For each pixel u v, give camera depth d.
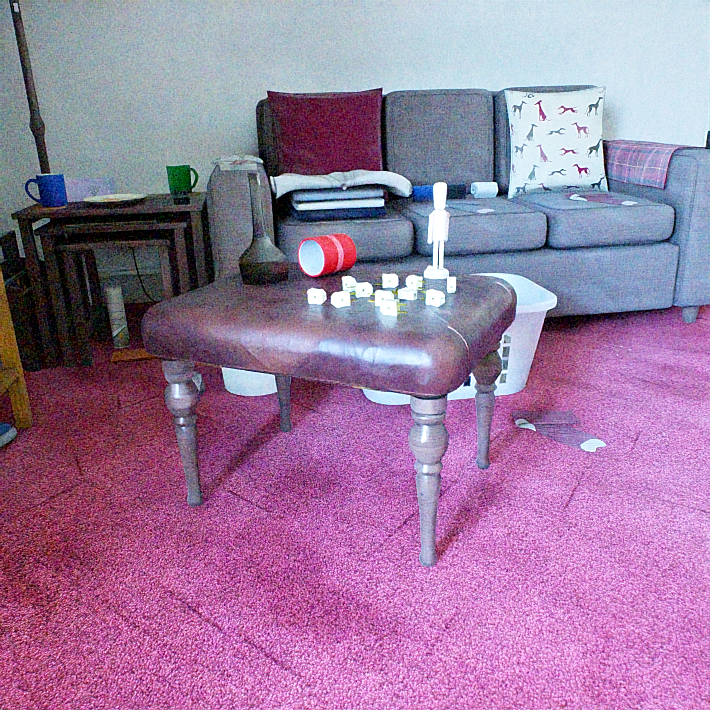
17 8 2.292
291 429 1.706
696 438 1.598
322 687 0.938
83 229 2.051
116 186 2.774
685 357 2.106
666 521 1.285
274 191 2.058
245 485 1.457
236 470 1.521
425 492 1.121
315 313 1.145
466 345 1.058
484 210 2.206
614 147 2.653
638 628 1.026
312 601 1.104
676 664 0.959
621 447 1.567
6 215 2.744
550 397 1.849
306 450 1.601
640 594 1.097
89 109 2.666
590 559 1.184
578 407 1.782
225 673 0.968
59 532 1.314
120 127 2.705
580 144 2.541
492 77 2.870
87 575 1.186
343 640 1.020
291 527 1.303
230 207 1.982
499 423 1.706
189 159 2.785
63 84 2.624
